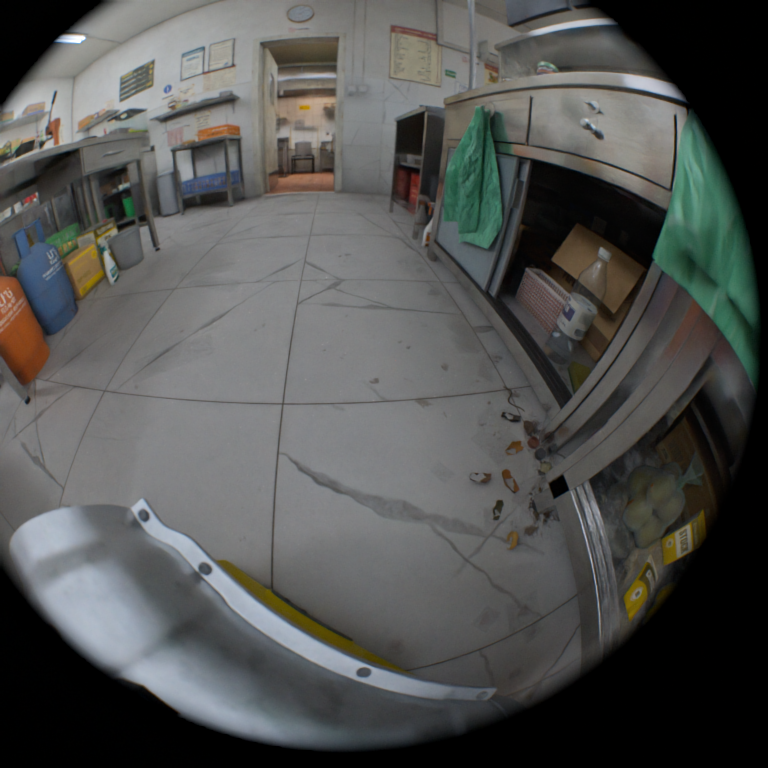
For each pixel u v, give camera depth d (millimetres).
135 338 741
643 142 116
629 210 528
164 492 383
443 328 827
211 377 637
